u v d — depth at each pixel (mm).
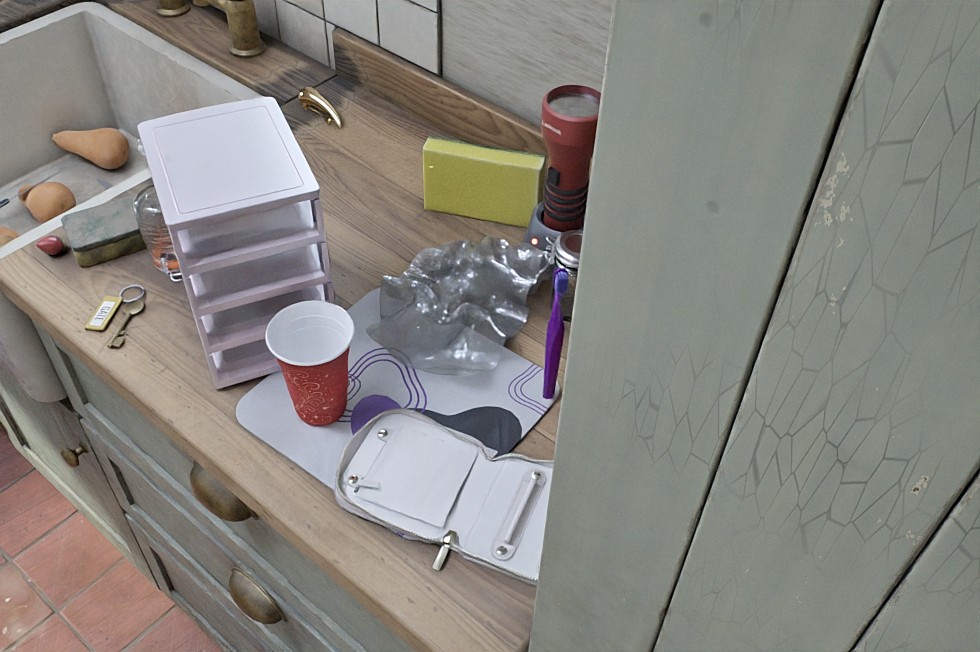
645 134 361
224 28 1434
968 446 342
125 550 1652
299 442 890
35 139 1525
